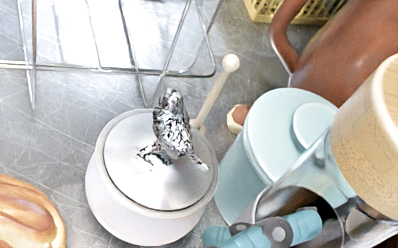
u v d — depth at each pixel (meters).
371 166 0.175
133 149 0.297
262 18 0.514
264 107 0.343
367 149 0.173
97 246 0.352
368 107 0.171
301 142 0.320
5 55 0.389
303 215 0.183
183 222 0.319
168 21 0.470
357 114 0.177
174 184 0.300
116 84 0.417
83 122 0.390
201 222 0.392
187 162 0.305
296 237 0.180
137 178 0.294
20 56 0.394
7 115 0.368
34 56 0.313
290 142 0.334
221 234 0.213
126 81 0.422
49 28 0.415
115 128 0.309
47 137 0.373
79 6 0.437
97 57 0.351
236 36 0.497
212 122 0.439
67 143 0.377
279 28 0.391
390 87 0.171
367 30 0.346
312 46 0.401
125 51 0.436
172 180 0.299
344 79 0.374
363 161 0.177
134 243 0.334
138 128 0.308
